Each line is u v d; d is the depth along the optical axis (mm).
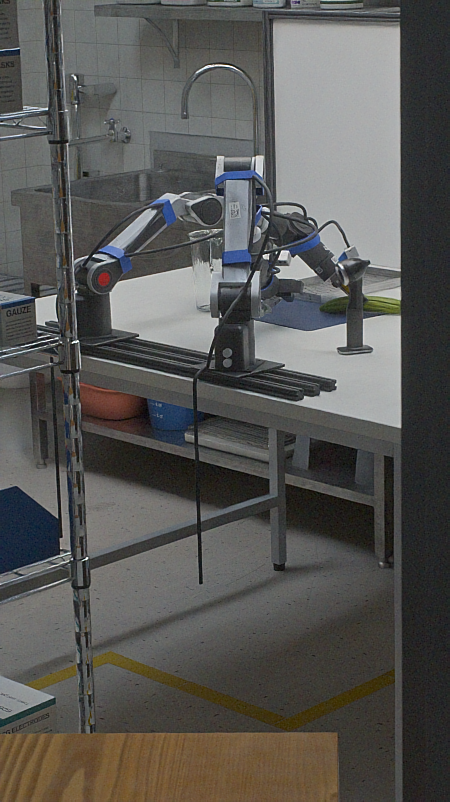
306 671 4426
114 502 5718
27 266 5885
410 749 1591
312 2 5505
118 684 4383
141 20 6187
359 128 4623
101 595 4950
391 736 4071
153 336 3971
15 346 2811
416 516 1533
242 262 3561
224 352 3529
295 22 4704
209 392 3566
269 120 4807
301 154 4779
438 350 1301
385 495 5031
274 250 3574
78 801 2101
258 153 5859
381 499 5037
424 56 1433
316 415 3375
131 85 6283
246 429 5712
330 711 4203
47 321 4047
